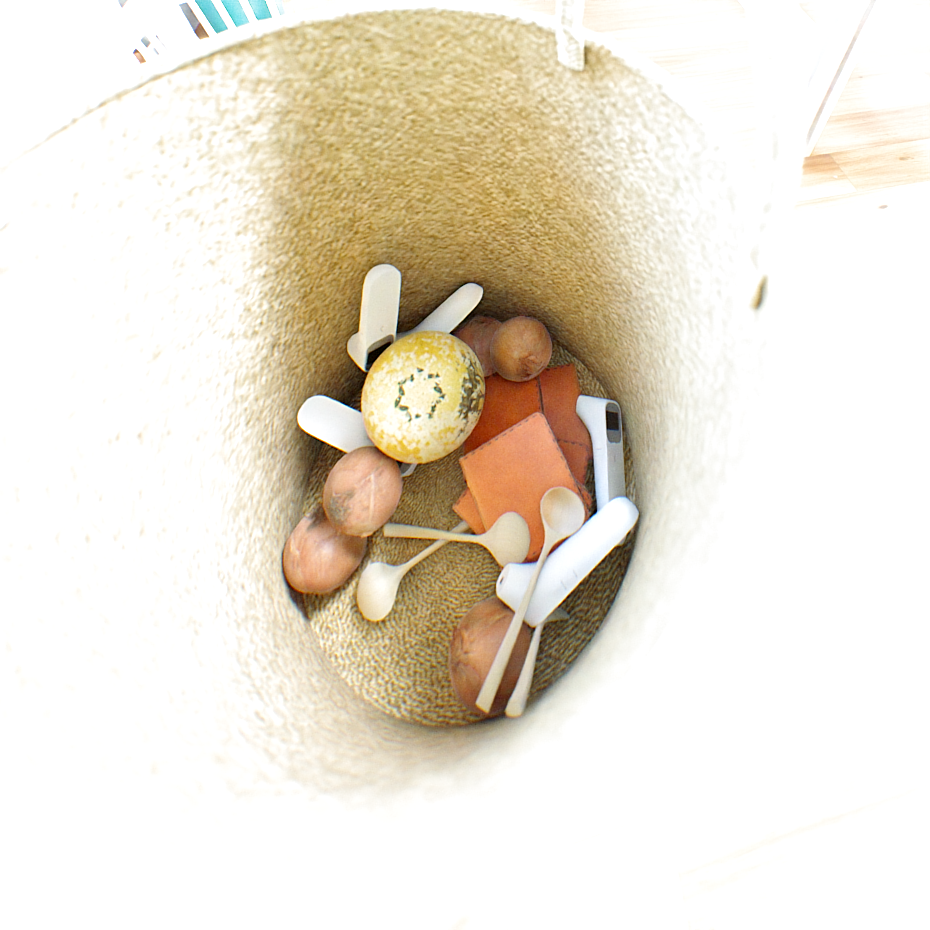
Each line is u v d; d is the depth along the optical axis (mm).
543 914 398
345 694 449
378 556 540
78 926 132
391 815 209
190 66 333
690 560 206
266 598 448
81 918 136
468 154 478
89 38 813
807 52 830
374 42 388
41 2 731
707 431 291
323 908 132
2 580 234
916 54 1208
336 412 557
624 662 194
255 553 459
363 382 654
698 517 237
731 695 481
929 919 247
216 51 338
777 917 392
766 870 414
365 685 475
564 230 513
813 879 411
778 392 186
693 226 329
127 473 335
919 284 784
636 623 242
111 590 291
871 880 411
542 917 397
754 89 1107
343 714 404
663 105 322
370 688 473
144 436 355
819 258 813
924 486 600
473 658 438
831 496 591
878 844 424
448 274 616
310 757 303
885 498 591
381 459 508
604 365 621
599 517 506
